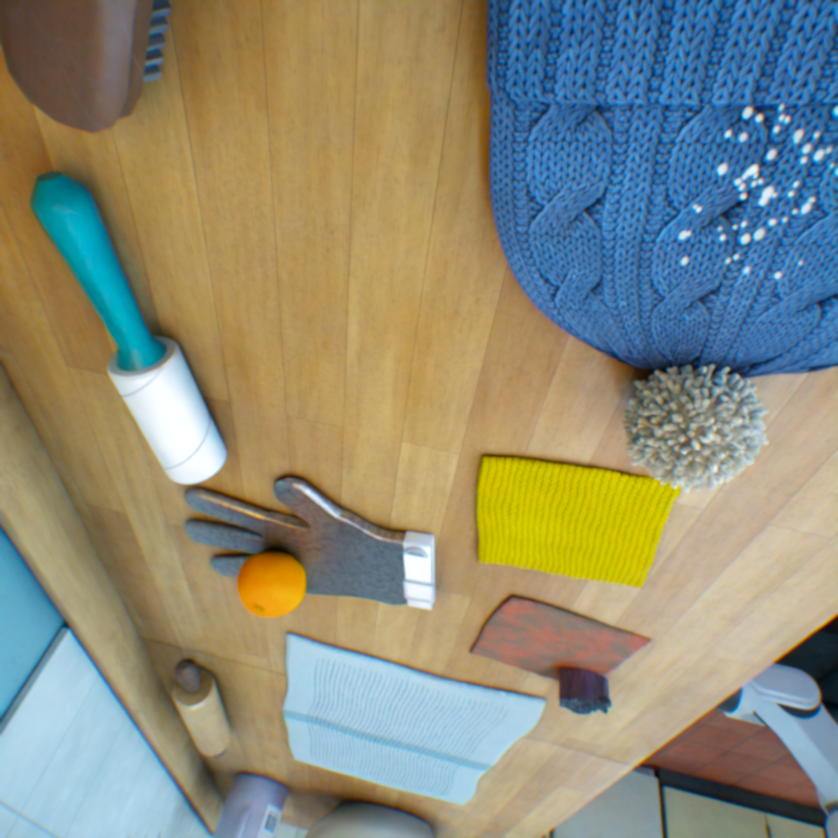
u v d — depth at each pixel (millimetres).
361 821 1103
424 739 834
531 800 938
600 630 537
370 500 479
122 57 239
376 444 431
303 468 468
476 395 378
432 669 677
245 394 423
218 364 408
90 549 631
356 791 1125
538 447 399
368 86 265
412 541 488
